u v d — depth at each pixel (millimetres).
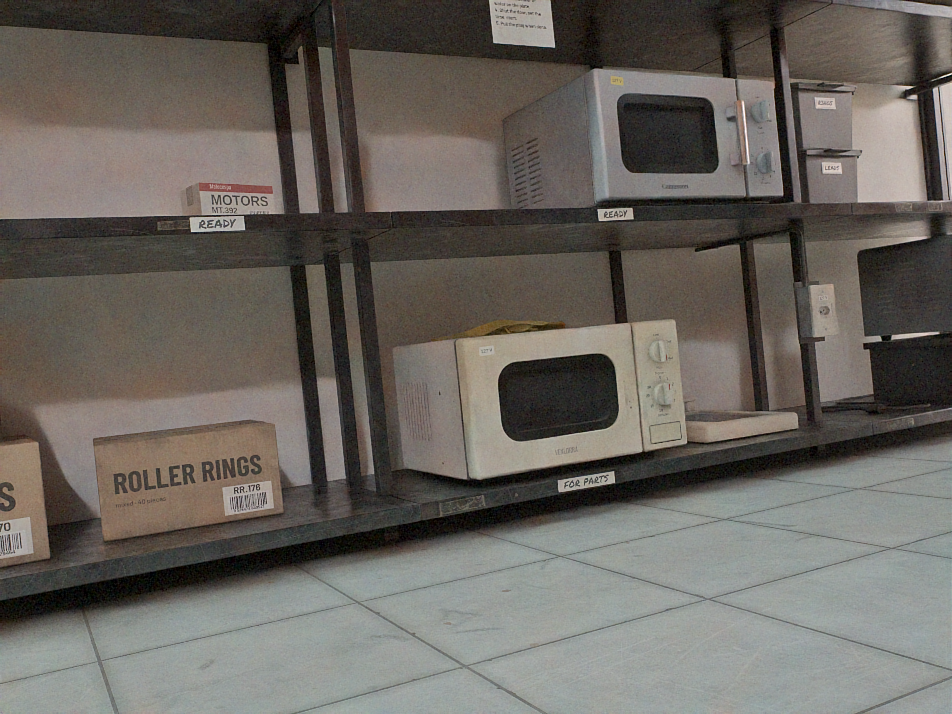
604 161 1675
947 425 2377
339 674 932
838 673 806
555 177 1816
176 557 1293
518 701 815
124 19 1654
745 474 1921
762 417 1913
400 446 1983
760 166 1844
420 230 1519
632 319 2279
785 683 795
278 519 1451
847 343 2624
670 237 2034
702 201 1824
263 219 1368
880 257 2367
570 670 878
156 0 1585
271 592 1306
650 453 1787
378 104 1989
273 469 1503
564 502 1801
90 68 1725
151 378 1754
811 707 741
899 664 812
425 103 2041
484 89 2111
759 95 1862
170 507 1438
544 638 982
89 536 1469
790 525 1404
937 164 2784
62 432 1679
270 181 1874
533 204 1897
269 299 1864
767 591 1072
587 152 1714
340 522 1405
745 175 1839
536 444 1600
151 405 1752
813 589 1062
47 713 903
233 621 1173
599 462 1744
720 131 1809
